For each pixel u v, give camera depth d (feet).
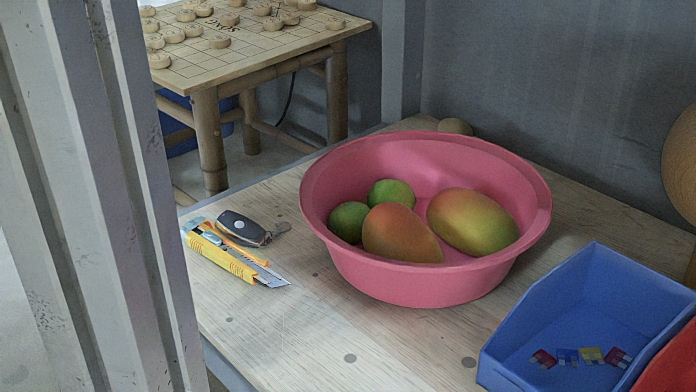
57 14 0.552
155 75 3.052
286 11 3.778
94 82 0.611
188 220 2.621
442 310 2.181
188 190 4.298
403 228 2.187
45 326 0.771
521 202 2.395
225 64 3.145
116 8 0.626
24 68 0.576
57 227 0.709
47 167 0.632
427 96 3.597
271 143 4.801
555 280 1.992
